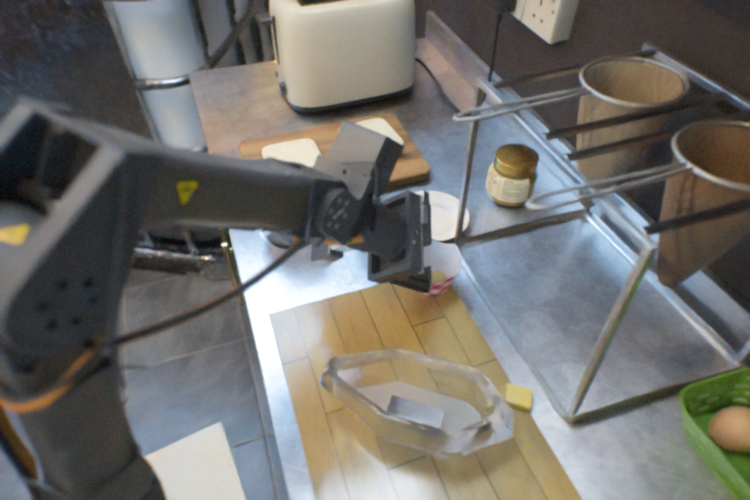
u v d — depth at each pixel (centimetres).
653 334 71.2
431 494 57.1
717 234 53.5
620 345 69.9
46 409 35.4
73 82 145.4
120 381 32.9
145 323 182.6
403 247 63.5
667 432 62.4
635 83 66.3
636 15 73.8
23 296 28.6
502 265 79.5
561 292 75.9
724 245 54.9
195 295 190.9
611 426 62.7
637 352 69.2
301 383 65.9
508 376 66.9
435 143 102.4
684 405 61.0
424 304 74.6
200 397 163.4
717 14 63.5
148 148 32.0
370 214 58.8
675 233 56.2
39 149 35.0
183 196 36.4
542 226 85.5
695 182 51.1
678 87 62.0
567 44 87.5
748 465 59.8
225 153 99.7
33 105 32.6
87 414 37.9
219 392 164.4
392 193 91.9
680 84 61.7
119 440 41.6
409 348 69.5
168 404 162.0
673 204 54.6
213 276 192.0
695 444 60.5
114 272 31.5
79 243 29.9
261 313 73.6
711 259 57.3
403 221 63.8
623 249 81.3
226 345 176.2
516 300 74.9
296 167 51.9
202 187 37.7
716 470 58.7
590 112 62.0
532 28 89.4
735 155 56.7
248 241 83.5
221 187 39.2
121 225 30.9
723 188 49.6
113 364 32.8
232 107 110.8
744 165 56.6
